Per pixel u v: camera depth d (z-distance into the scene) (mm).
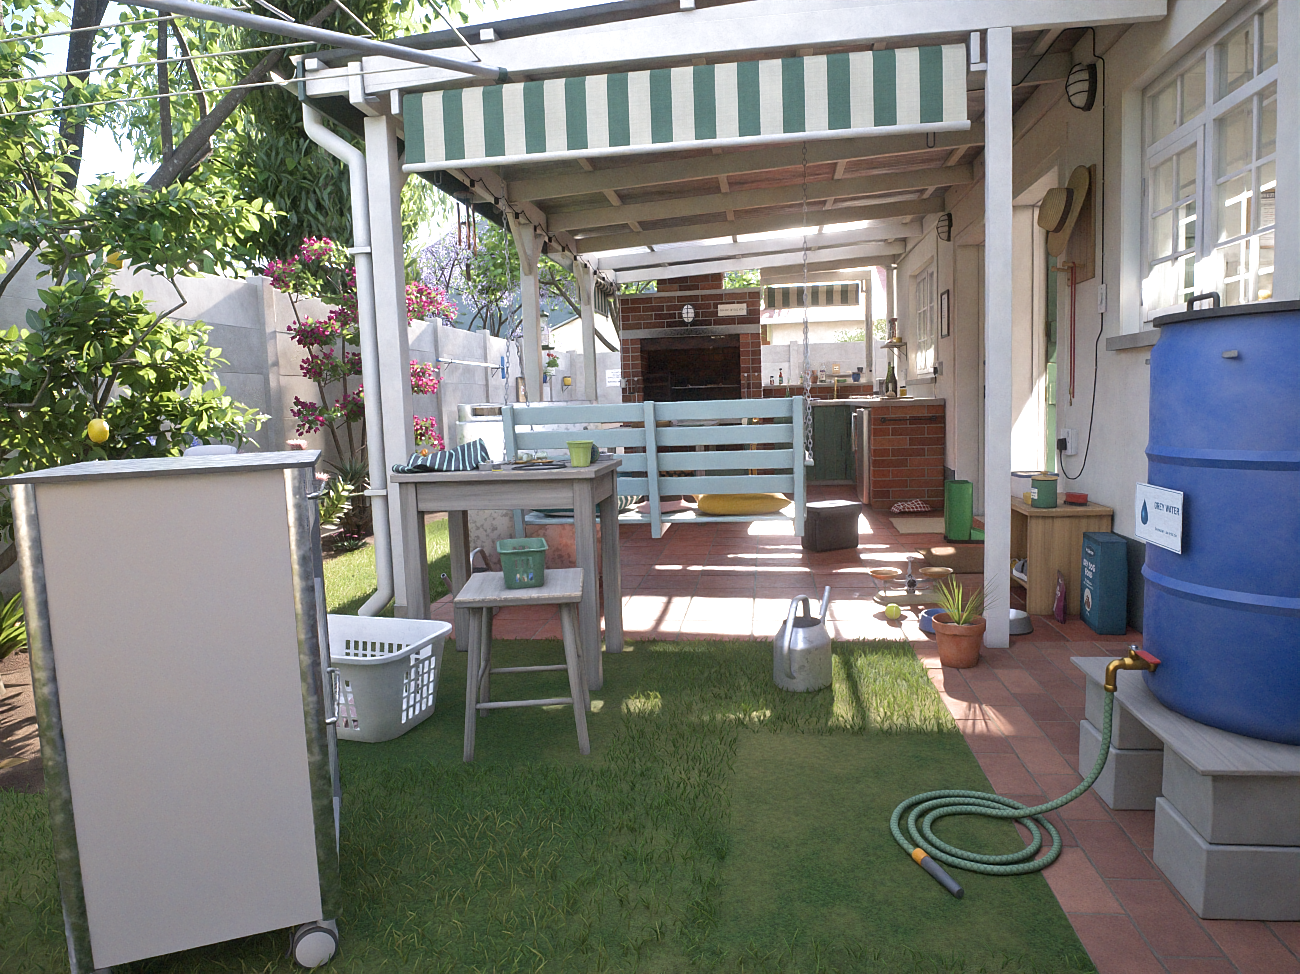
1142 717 1589
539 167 4744
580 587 2214
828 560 4666
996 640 2960
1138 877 1537
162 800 1260
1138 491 1701
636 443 3307
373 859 1705
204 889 1292
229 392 5238
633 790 1979
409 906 1538
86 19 7575
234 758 1293
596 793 1970
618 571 3049
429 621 2595
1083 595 3231
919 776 1994
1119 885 1515
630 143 2970
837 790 1940
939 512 6370
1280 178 2149
